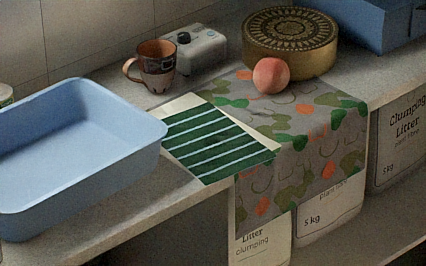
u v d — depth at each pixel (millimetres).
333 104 2620
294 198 2584
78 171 2422
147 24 2812
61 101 2546
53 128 2549
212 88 2682
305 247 3076
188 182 2392
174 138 2516
